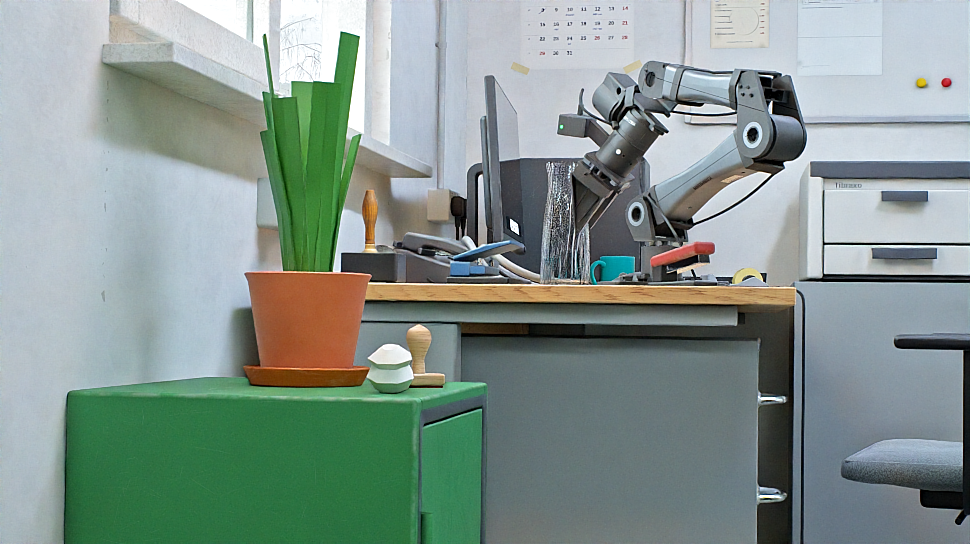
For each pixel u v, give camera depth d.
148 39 2.012
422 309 2.207
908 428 3.369
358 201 2.935
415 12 3.410
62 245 1.683
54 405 1.666
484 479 2.021
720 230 3.892
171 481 1.662
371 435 1.624
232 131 2.226
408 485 1.615
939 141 3.804
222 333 2.192
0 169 1.543
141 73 1.848
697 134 3.910
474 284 2.160
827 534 3.392
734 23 3.889
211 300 2.146
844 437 3.392
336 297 1.853
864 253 3.396
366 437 1.625
